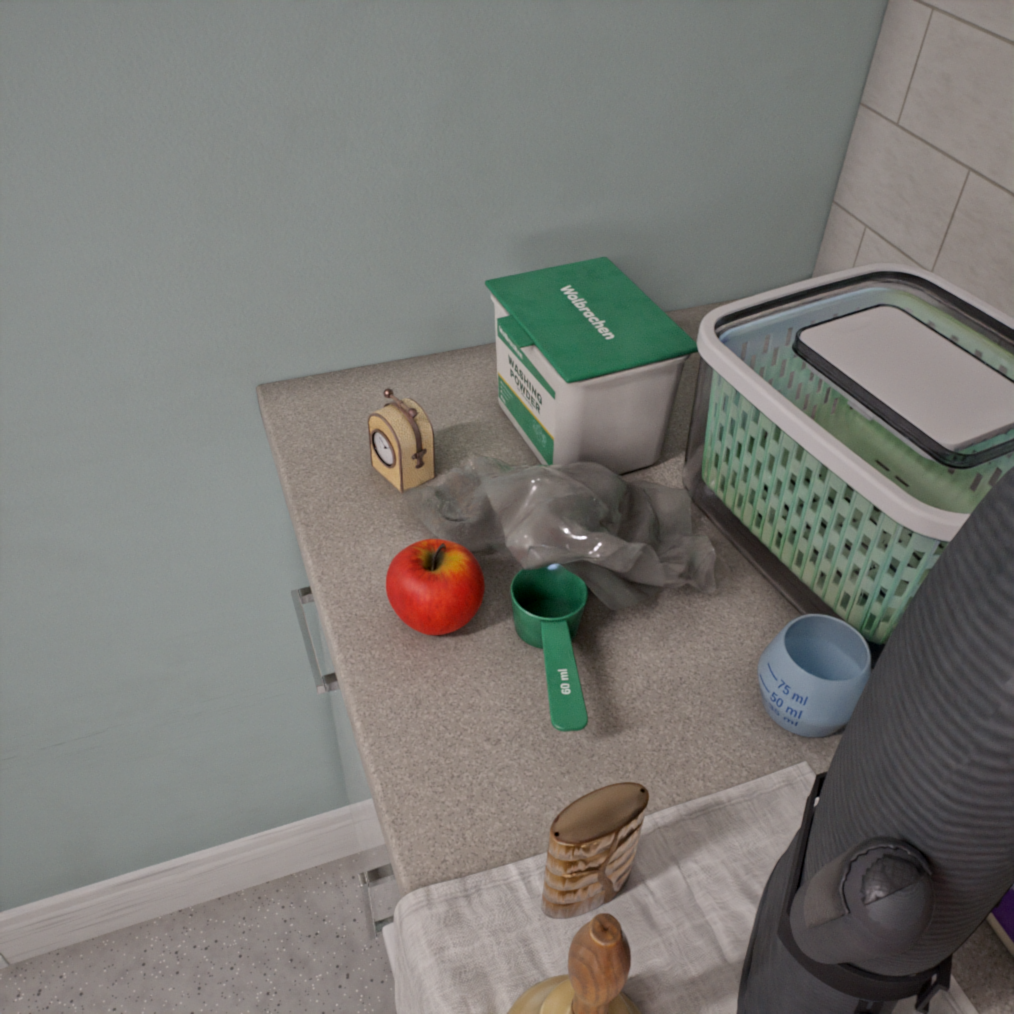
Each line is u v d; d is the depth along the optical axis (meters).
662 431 0.791
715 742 0.619
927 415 0.622
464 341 0.942
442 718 0.626
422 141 0.793
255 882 1.451
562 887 0.502
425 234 0.850
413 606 0.642
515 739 0.616
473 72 0.770
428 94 0.769
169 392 0.864
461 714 0.629
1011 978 0.515
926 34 0.824
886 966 0.375
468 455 0.824
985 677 0.276
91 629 1.018
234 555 1.020
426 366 0.919
